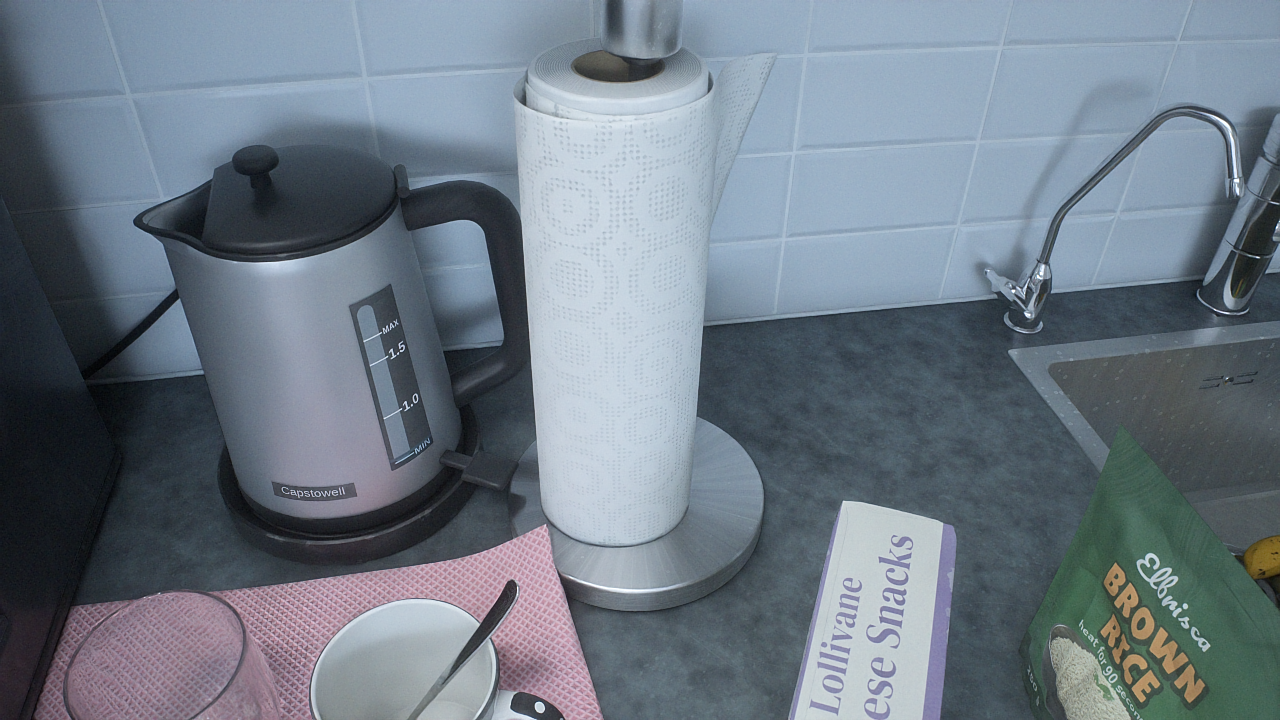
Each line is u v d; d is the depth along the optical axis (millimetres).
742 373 723
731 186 697
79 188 607
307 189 491
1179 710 387
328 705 421
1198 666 378
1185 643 386
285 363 496
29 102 567
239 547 579
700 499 588
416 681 477
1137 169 753
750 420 680
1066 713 448
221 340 500
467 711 484
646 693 504
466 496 608
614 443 503
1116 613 424
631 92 393
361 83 599
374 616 439
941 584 398
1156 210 784
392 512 572
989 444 663
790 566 574
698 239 450
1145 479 408
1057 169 739
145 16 549
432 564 567
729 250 732
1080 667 442
